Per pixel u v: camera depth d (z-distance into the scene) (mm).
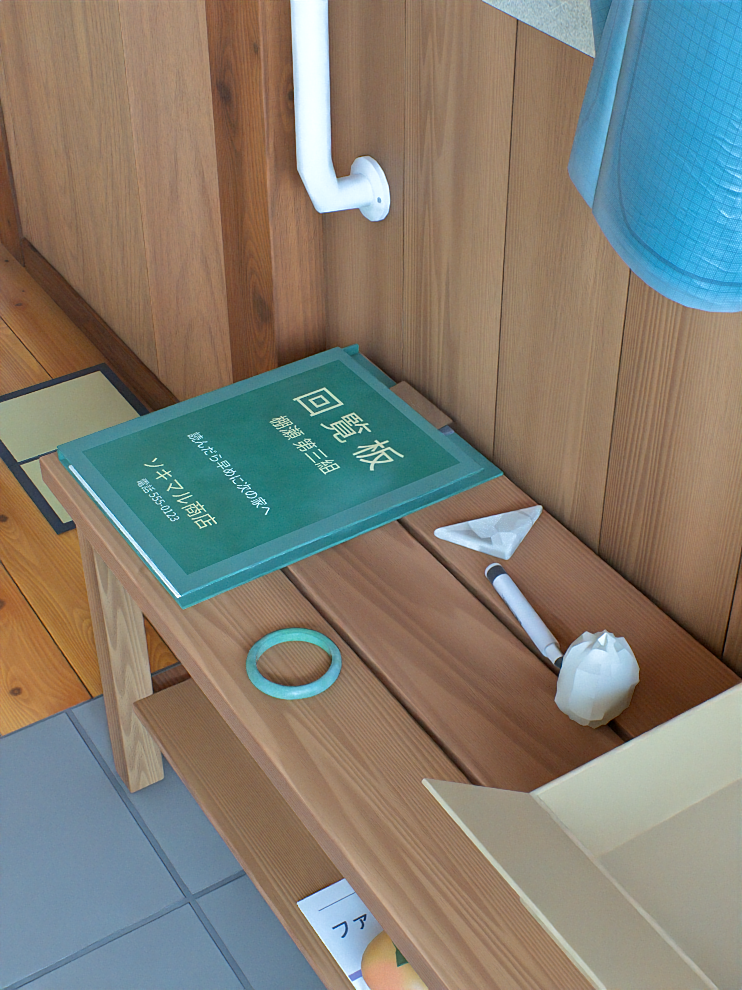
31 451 2036
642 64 791
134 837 1518
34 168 2234
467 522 1261
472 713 1104
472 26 1163
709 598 1148
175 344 1969
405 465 1316
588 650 1060
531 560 1240
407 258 1370
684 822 1014
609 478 1210
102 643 1447
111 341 2170
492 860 793
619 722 1097
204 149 1678
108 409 2114
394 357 1457
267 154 1414
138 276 2003
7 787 1571
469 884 983
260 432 1356
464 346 1336
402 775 1057
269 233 1466
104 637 1432
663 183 788
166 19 1648
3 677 1699
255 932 1428
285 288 1510
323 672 1138
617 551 1236
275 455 1328
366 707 1109
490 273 1259
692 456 1107
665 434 1127
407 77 1267
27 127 2196
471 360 1334
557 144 1121
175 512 1265
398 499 1278
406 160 1314
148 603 1206
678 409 1103
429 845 1009
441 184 1278
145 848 1507
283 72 1376
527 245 1199
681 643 1161
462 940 949
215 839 1516
